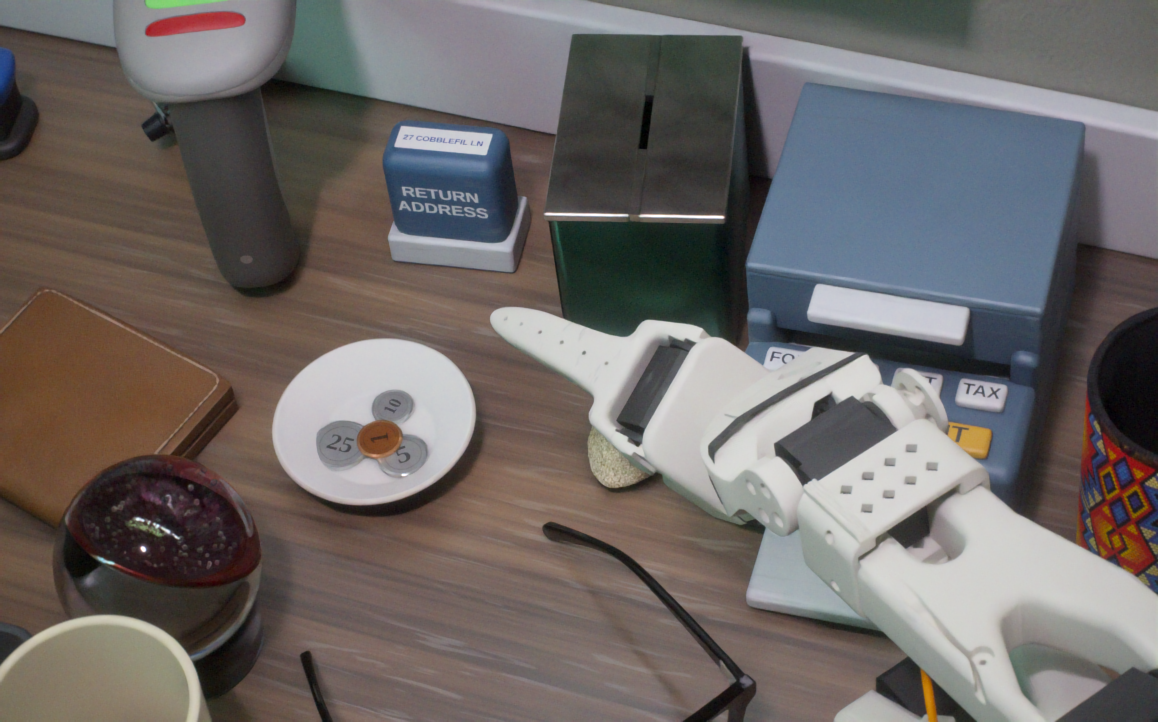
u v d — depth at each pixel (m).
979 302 1.005
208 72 1.055
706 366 0.887
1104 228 1.134
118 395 1.121
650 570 1.062
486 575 1.068
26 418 1.118
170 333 1.164
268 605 1.069
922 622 0.773
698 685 1.026
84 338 1.143
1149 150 1.090
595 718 1.021
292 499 1.101
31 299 1.162
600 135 1.089
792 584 1.038
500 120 1.221
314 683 1.017
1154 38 1.065
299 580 1.075
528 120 1.214
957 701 0.774
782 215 1.040
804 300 1.032
